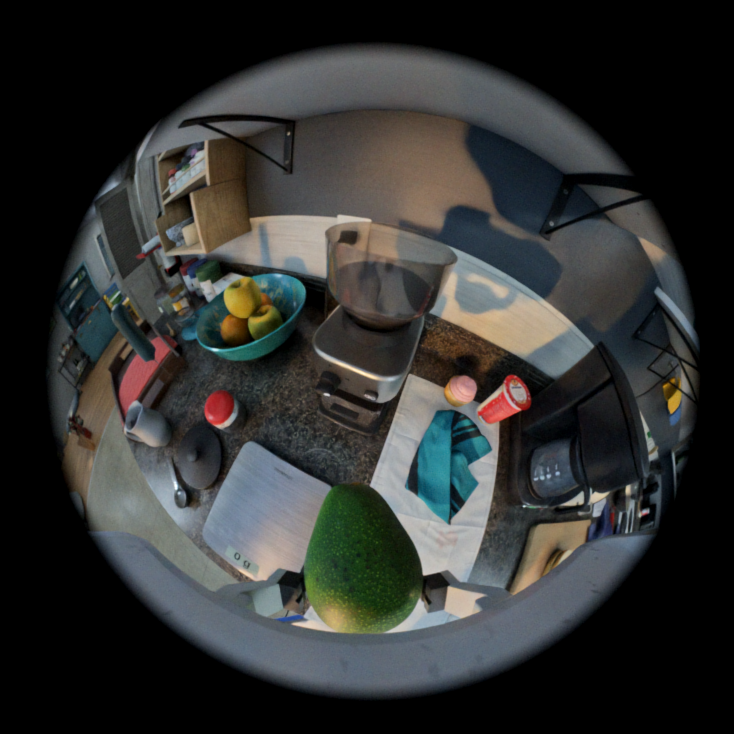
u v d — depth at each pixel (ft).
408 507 0.784
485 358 1.255
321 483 0.760
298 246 1.151
